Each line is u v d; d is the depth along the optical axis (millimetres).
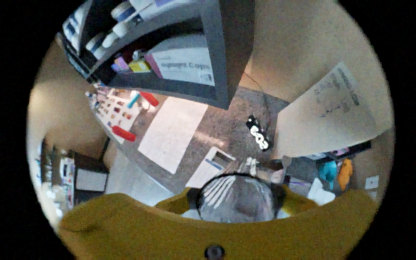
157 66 213
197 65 174
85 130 1130
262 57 296
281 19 126
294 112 338
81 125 1011
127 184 1370
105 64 316
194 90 216
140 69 300
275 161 403
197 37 159
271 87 407
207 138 492
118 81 355
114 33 88
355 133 67
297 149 261
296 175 358
